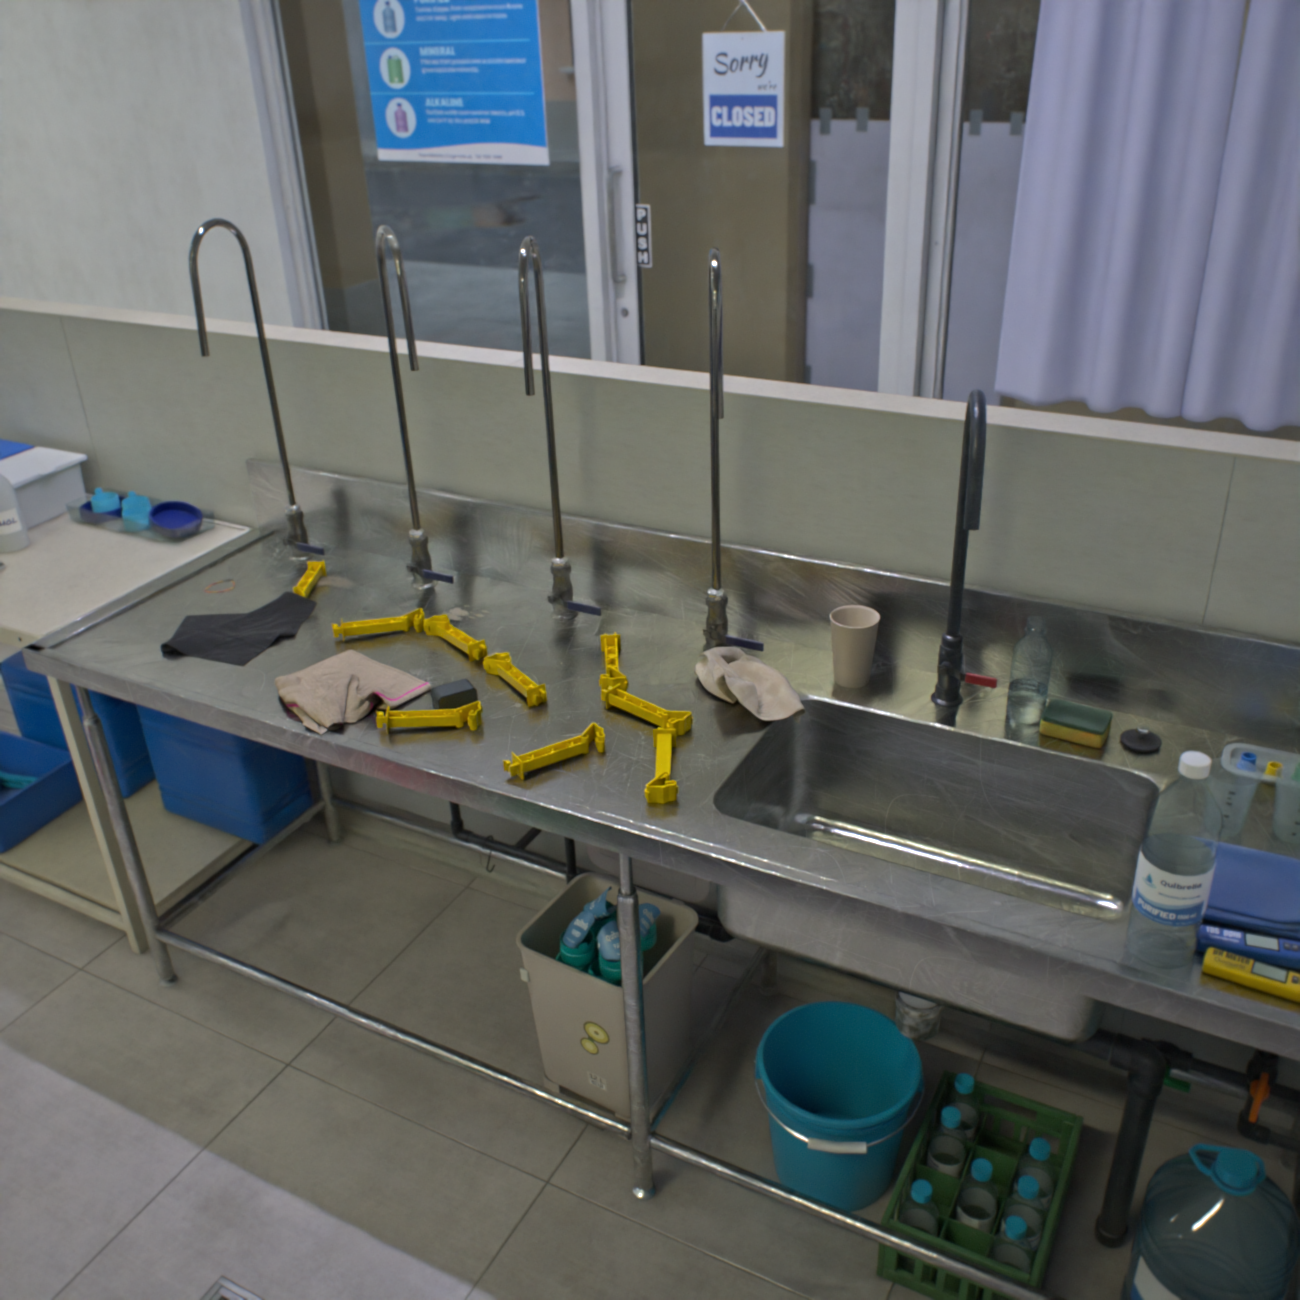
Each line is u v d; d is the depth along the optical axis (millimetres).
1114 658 1905
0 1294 1989
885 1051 2140
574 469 2272
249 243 4124
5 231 4678
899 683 2043
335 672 2122
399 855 2980
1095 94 2708
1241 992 1401
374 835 3042
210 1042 2465
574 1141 2225
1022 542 1924
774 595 2151
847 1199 2053
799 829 2091
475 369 2279
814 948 1777
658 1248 2029
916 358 3222
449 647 2205
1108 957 1462
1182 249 2751
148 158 4172
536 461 2306
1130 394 2997
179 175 4139
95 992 2600
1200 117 2621
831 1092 2231
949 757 1939
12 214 4617
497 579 2444
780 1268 1989
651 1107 2214
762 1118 2255
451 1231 2070
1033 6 4557
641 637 2215
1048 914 1533
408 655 2184
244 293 4233
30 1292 1991
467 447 2370
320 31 6057
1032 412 1899
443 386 2332
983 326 5159
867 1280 1964
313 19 6002
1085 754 1840
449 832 2820
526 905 2803
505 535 2384
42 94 4276
